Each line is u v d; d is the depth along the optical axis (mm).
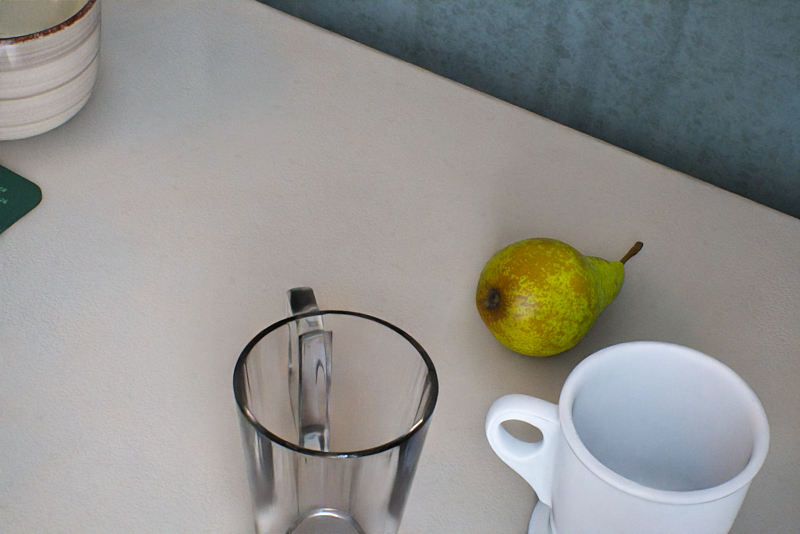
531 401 779
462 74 1153
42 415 856
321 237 959
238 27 1082
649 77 1085
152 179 980
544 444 790
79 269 926
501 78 1140
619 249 974
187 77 1044
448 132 1030
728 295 956
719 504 751
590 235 980
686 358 798
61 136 998
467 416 879
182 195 973
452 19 1130
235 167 993
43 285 916
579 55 1100
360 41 1177
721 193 1014
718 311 947
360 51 1076
